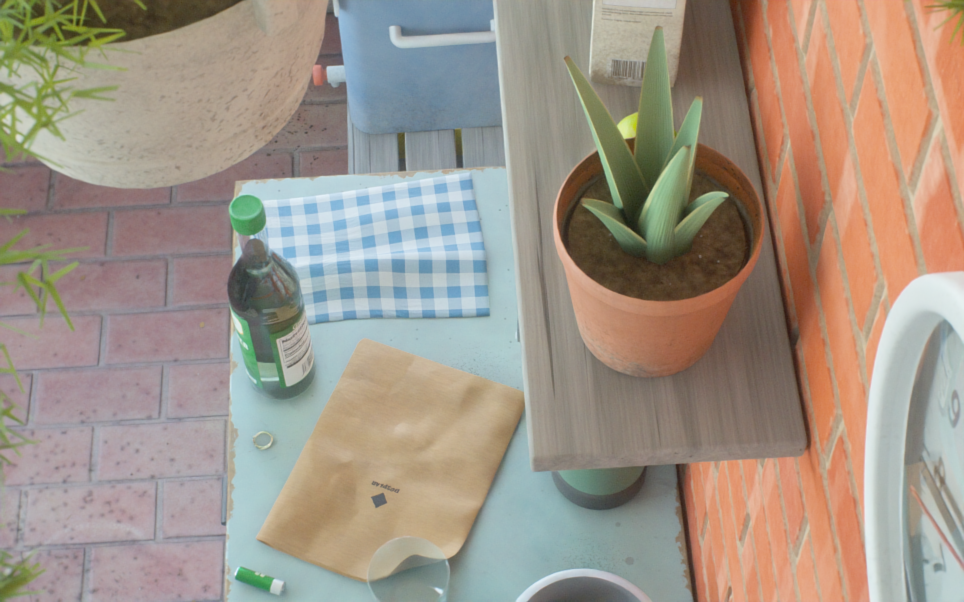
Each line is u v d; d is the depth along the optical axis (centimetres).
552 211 122.4
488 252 194.6
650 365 112.9
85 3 64.0
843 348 102.0
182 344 290.1
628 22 122.3
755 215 109.2
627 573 173.8
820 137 105.0
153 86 70.8
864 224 95.1
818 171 105.9
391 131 261.3
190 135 75.8
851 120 98.2
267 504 178.4
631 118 120.9
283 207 198.1
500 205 198.0
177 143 76.1
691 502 173.2
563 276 119.4
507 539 175.9
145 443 280.3
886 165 89.7
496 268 193.4
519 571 174.0
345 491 178.2
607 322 108.9
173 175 79.0
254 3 68.1
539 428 113.2
